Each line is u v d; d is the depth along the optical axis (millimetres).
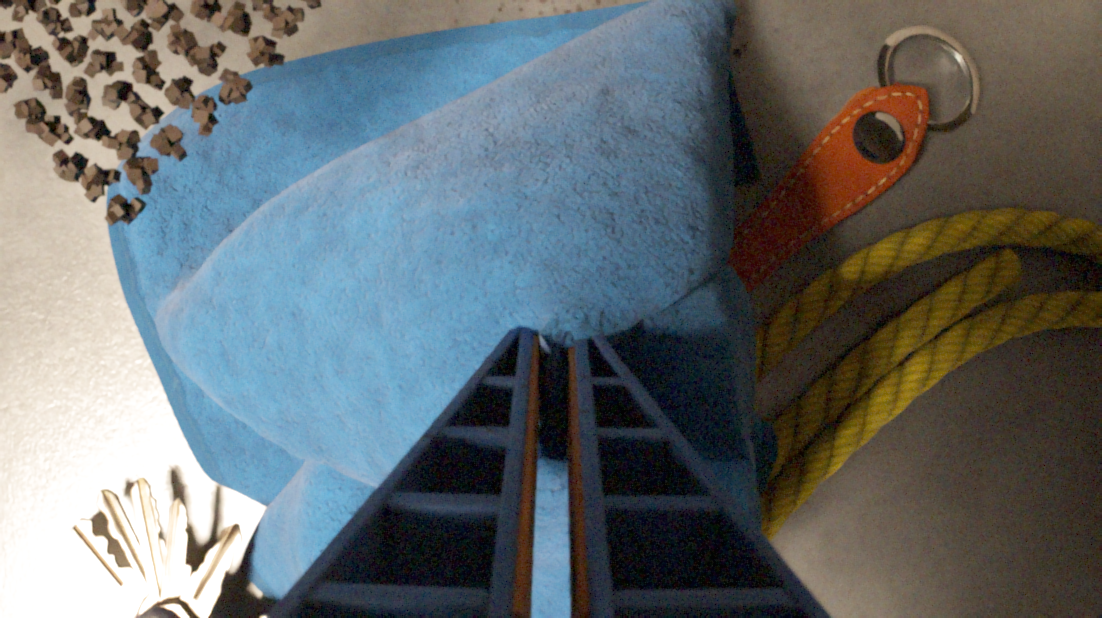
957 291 198
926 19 216
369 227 156
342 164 169
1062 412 203
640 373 137
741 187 213
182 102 156
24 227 220
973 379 205
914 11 216
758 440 193
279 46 222
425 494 86
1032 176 210
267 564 197
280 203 168
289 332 162
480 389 115
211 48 155
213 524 209
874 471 203
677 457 96
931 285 208
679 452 95
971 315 207
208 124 155
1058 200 209
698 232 144
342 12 223
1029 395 204
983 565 199
